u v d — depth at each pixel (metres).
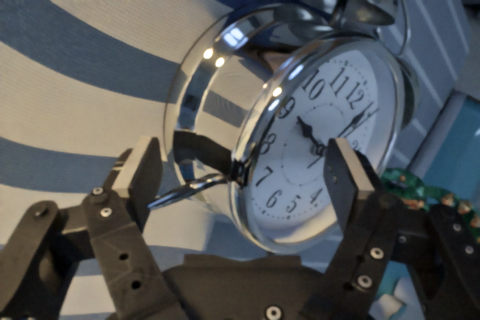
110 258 0.073
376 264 0.072
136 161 0.117
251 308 0.069
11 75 0.107
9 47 0.103
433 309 0.082
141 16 0.125
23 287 0.071
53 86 0.119
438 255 0.093
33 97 0.116
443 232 0.085
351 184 0.107
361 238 0.078
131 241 0.077
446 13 0.244
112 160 0.147
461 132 0.307
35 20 0.104
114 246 0.076
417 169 0.335
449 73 0.291
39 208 0.091
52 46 0.112
